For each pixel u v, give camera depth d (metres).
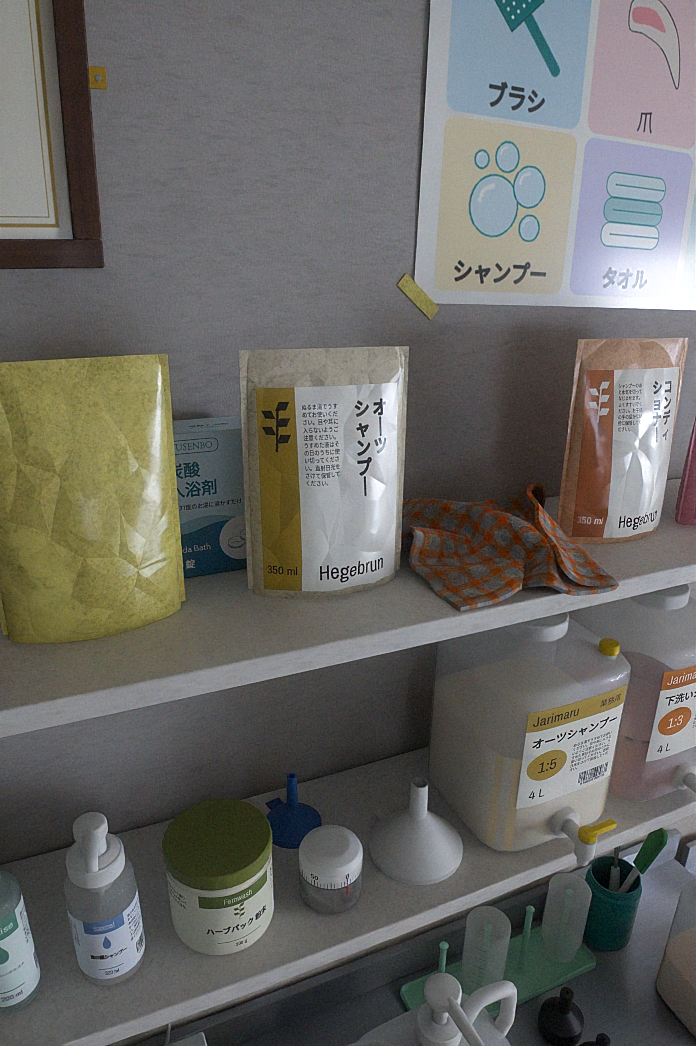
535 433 0.817
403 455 0.593
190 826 0.638
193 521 0.603
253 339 0.647
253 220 0.612
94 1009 0.568
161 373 0.502
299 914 0.663
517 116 0.677
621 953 1.062
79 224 0.544
